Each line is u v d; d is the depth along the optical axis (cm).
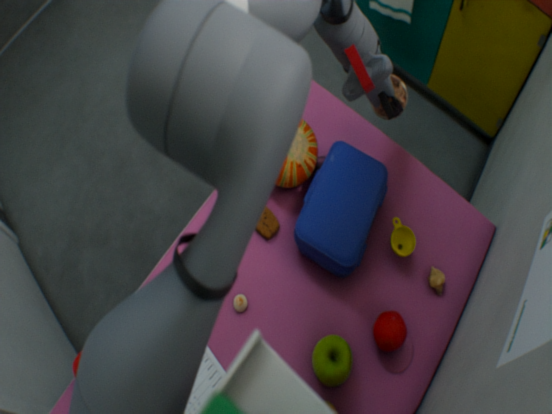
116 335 22.9
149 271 154.0
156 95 19.6
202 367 67.0
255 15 30.1
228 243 21.2
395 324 62.0
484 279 65.4
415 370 64.9
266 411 20.7
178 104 19.5
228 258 21.8
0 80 210.5
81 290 151.6
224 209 20.7
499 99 146.8
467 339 56.7
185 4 19.7
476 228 75.1
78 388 23.6
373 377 65.0
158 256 156.5
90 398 22.5
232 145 19.7
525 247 49.8
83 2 233.1
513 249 55.7
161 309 22.2
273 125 19.7
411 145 172.4
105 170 175.4
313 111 88.9
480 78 148.4
